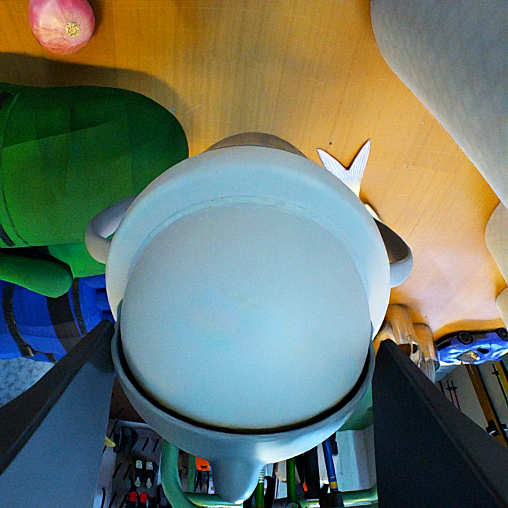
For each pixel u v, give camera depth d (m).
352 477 3.555
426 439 0.057
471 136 0.097
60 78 0.185
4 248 0.195
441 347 0.440
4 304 0.282
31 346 0.298
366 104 0.204
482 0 0.075
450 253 0.311
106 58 0.179
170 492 0.407
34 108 0.154
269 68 0.188
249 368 0.057
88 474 0.062
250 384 0.058
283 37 0.174
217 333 0.058
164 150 0.185
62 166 0.162
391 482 0.066
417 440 0.060
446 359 0.447
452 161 0.233
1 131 0.146
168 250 0.069
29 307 0.282
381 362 0.082
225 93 0.200
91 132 0.165
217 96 0.201
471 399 2.226
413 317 0.400
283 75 0.191
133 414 3.430
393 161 0.236
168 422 0.059
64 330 0.287
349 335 0.066
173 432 0.060
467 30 0.081
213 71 0.189
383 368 0.080
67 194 0.169
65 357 0.062
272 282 0.061
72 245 0.232
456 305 0.383
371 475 3.544
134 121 0.173
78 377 0.060
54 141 0.158
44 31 0.139
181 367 0.059
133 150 0.176
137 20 0.164
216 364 0.058
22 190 0.158
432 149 0.226
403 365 0.072
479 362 0.424
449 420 0.055
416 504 0.056
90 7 0.148
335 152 0.232
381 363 0.082
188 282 0.062
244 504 0.482
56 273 0.204
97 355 0.069
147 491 3.161
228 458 0.060
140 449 3.470
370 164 0.238
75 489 0.056
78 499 0.058
